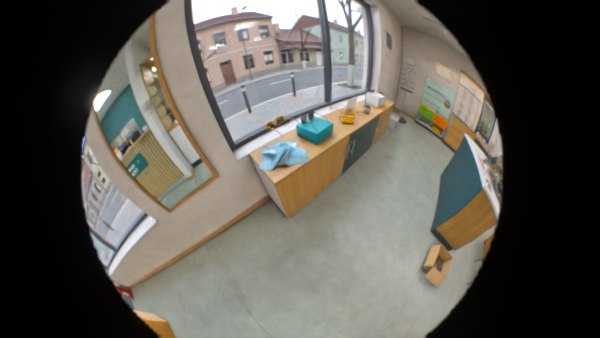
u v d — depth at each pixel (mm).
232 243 1035
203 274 799
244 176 964
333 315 532
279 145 811
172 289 572
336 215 1124
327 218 1119
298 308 619
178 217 711
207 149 656
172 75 295
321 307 603
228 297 672
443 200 759
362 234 961
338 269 805
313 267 850
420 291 378
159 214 573
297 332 449
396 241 829
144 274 476
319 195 1289
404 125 2053
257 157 830
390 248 806
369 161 1501
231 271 851
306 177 859
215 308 565
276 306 640
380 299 520
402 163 1401
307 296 687
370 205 1126
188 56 288
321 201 1242
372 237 921
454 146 1255
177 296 530
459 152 640
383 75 1402
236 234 1096
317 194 1175
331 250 923
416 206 981
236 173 899
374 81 1473
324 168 957
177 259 851
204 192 790
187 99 426
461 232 330
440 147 1503
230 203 1019
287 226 1117
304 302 653
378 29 724
